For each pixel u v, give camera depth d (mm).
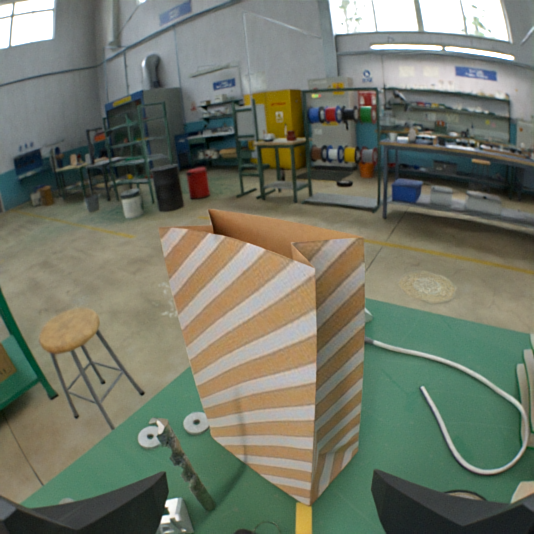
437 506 59
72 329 1126
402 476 251
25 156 7811
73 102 8733
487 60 3633
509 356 361
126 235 3675
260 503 248
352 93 5284
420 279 2185
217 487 266
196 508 243
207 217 3941
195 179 4700
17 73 6528
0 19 4946
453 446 262
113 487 257
